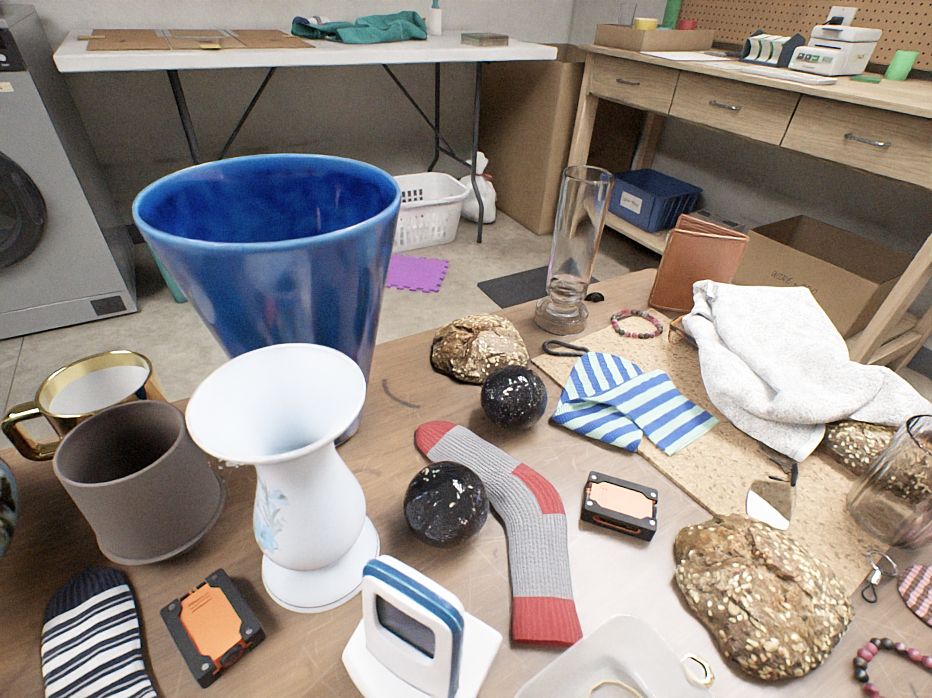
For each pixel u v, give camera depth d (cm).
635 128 258.9
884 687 32.3
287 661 32.0
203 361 171.3
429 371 56.0
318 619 34.1
